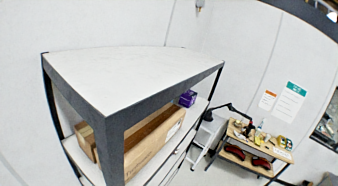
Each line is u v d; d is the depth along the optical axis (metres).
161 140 0.595
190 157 2.228
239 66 1.749
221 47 1.798
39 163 0.401
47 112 0.416
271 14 1.282
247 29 1.532
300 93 1.351
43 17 0.268
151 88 0.263
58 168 0.521
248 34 1.548
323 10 2.199
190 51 1.111
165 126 0.623
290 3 1.060
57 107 0.459
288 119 1.529
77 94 0.183
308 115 1.331
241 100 1.867
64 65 0.269
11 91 0.245
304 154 1.436
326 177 1.055
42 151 0.416
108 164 0.195
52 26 0.316
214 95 2.065
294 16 1.106
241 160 1.753
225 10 1.590
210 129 1.618
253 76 1.684
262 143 1.518
